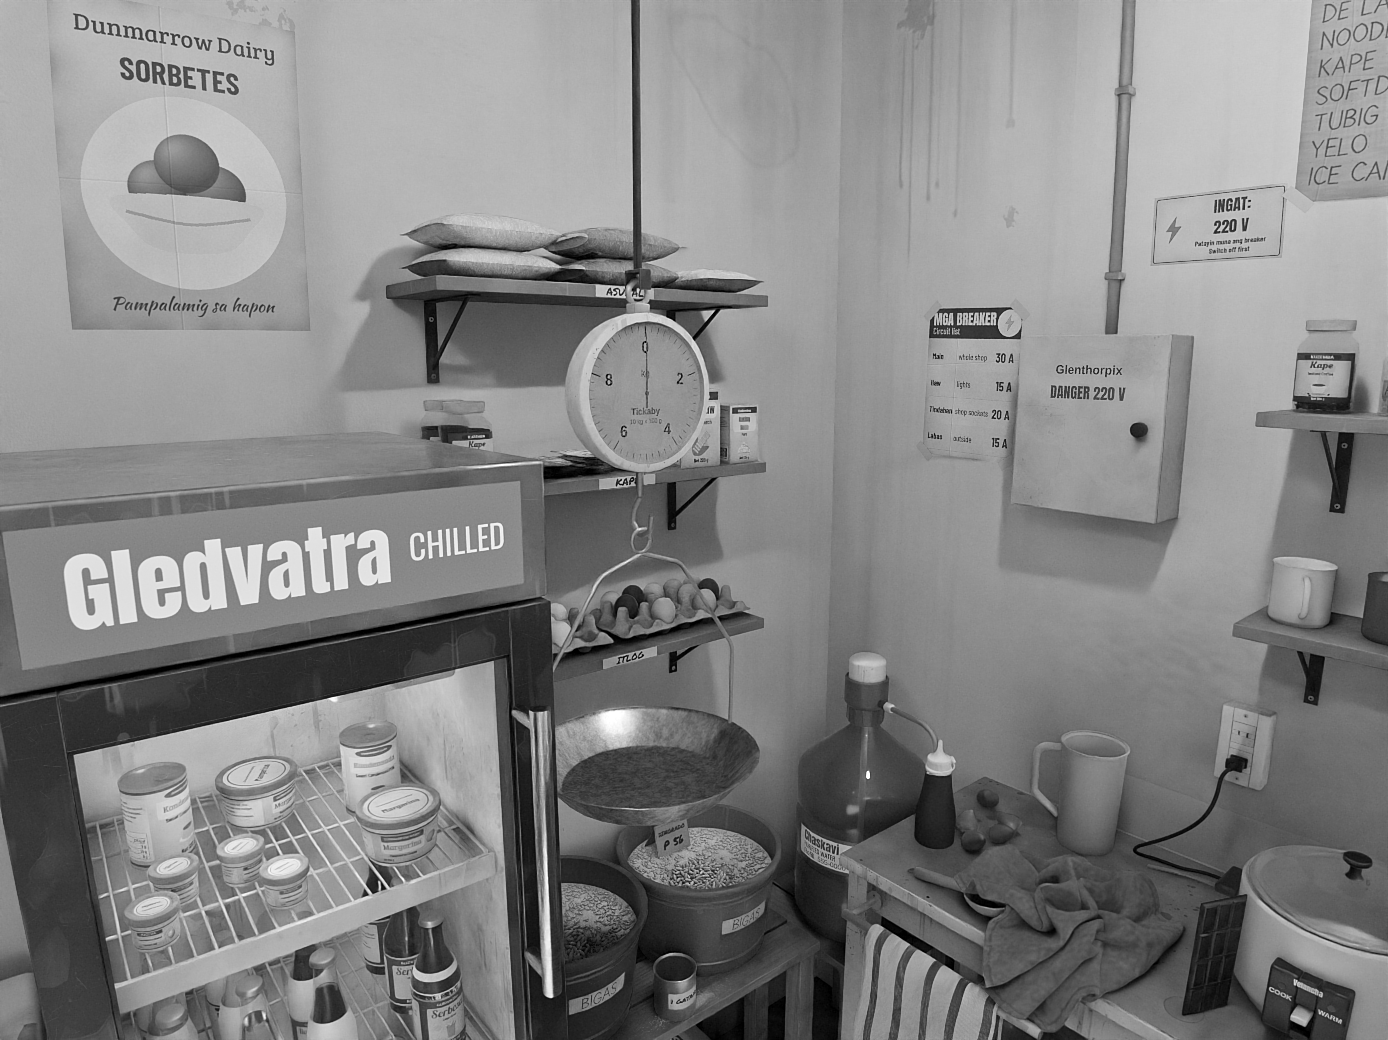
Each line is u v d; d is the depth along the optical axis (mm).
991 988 1206
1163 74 1348
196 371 1163
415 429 1372
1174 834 1330
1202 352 1356
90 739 676
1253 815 1366
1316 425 1091
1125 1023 1100
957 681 1801
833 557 2040
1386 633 1089
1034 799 1665
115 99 1055
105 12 1033
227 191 1154
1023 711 1685
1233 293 1310
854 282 1898
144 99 1075
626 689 1714
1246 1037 1044
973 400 1695
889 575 1913
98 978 698
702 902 1493
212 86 1122
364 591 808
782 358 1860
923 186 1730
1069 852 1478
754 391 1821
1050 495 1491
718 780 1123
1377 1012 957
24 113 998
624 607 1525
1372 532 1199
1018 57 1537
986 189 1621
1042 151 1525
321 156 1225
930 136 1703
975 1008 1209
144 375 1123
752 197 1746
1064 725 1619
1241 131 1271
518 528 903
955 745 1822
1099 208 1458
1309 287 1227
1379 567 1197
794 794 2083
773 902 1846
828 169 1871
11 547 628
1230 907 1062
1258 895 1078
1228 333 1322
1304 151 1207
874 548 1939
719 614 1601
